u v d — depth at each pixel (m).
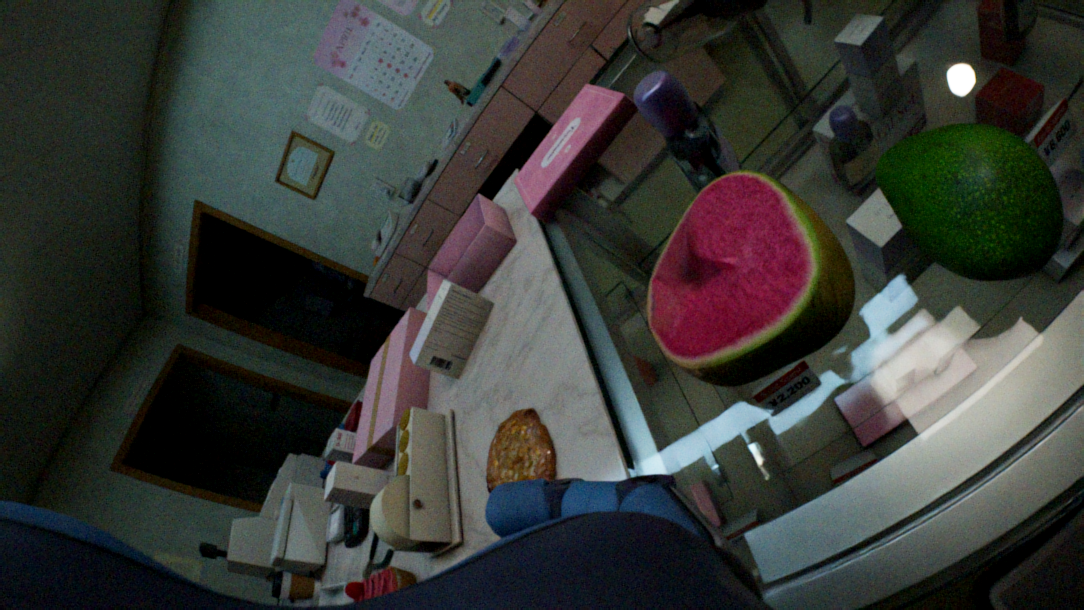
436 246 1.751
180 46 1.154
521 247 0.445
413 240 1.707
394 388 0.492
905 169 0.095
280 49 1.314
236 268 3.857
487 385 0.383
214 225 3.040
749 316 0.131
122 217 1.462
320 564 0.652
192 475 3.399
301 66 1.392
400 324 0.600
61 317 1.140
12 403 0.835
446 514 0.326
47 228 0.892
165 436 3.308
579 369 0.277
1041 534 0.230
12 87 0.481
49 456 1.147
